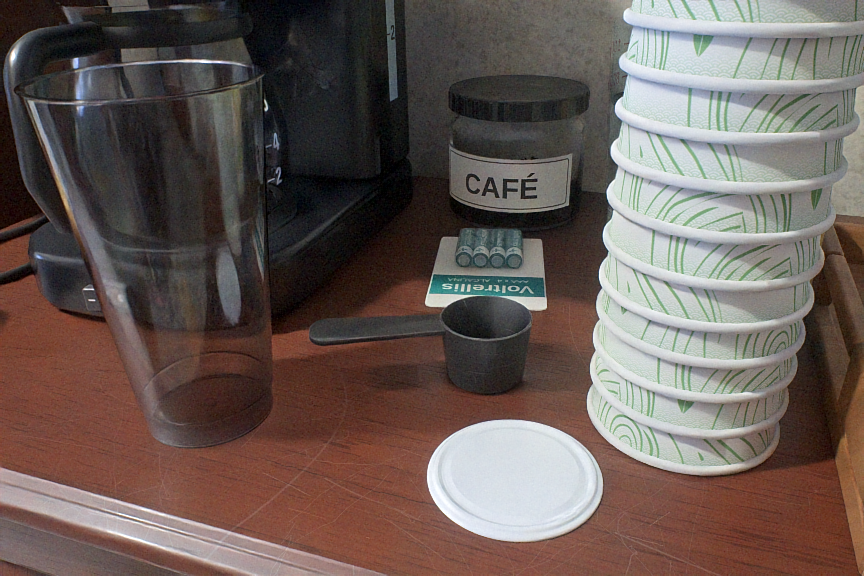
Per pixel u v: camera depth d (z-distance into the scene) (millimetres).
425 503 261
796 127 213
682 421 265
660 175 231
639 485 268
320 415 311
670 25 213
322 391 327
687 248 238
